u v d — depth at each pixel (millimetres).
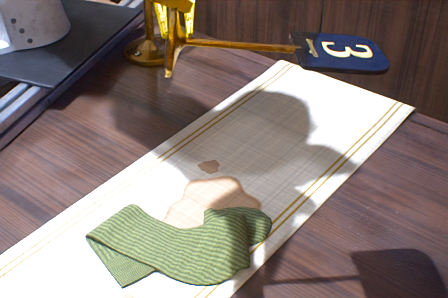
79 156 871
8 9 998
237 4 1733
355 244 723
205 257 696
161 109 963
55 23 1050
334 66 517
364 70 518
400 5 1412
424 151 862
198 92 1001
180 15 1905
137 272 690
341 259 704
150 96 994
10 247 732
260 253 713
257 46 536
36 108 946
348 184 809
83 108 971
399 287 670
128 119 943
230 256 692
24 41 1029
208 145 883
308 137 893
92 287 679
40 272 698
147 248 713
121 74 1053
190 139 895
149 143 892
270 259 707
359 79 1576
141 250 711
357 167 834
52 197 803
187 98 987
